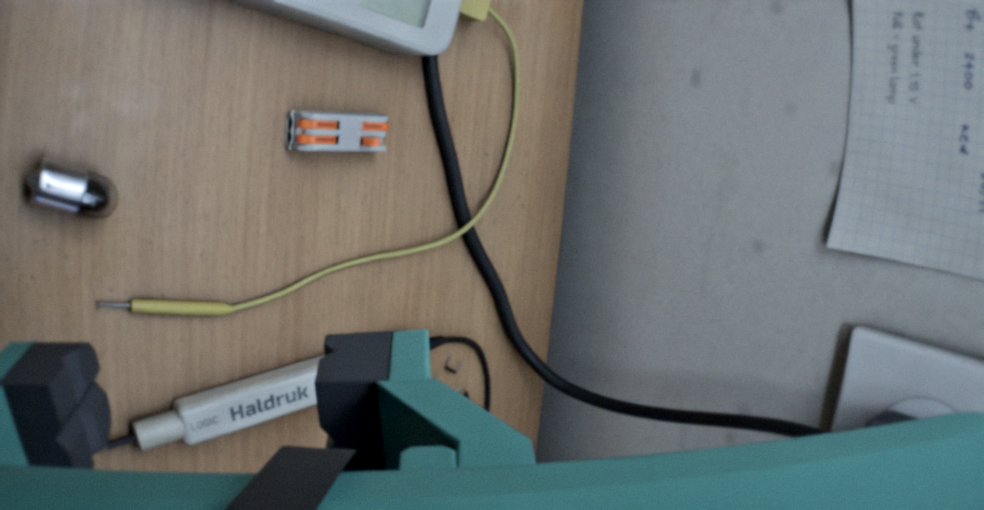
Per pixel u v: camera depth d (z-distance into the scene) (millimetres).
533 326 382
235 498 58
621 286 381
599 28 382
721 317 336
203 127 263
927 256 260
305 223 296
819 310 298
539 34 348
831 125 289
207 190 269
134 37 239
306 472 64
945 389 247
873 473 62
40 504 59
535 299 379
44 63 221
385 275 324
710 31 331
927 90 254
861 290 283
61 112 229
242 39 264
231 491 63
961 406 242
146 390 268
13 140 220
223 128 268
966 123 243
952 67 245
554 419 422
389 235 321
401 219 323
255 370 295
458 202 333
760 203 318
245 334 290
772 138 311
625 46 370
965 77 241
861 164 279
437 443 88
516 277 369
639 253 371
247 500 58
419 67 313
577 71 396
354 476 66
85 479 64
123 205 250
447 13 287
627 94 371
